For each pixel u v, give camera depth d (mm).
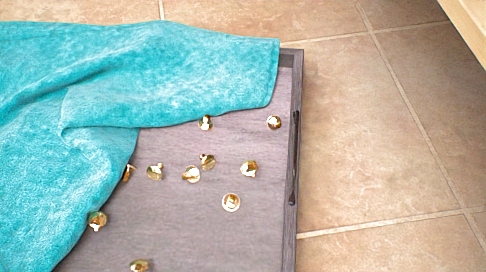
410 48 728
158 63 646
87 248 520
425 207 563
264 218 540
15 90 640
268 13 782
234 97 619
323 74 696
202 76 645
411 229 546
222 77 638
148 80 646
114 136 583
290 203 520
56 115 597
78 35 682
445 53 720
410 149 613
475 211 561
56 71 621
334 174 591
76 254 516
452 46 729
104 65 630
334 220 553
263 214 543
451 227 547
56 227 499
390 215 556
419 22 763
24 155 563
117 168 541
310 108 657
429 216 557
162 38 661
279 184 567
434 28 754
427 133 629
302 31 754
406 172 592
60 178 546
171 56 655
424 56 717
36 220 515
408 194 573
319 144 619
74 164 561
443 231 544
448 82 684
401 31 751
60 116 596
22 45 677
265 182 569
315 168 597
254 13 782
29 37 683
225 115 633
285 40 742
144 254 515
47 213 518
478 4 373
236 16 778
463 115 647
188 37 677
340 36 748
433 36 743
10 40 682
